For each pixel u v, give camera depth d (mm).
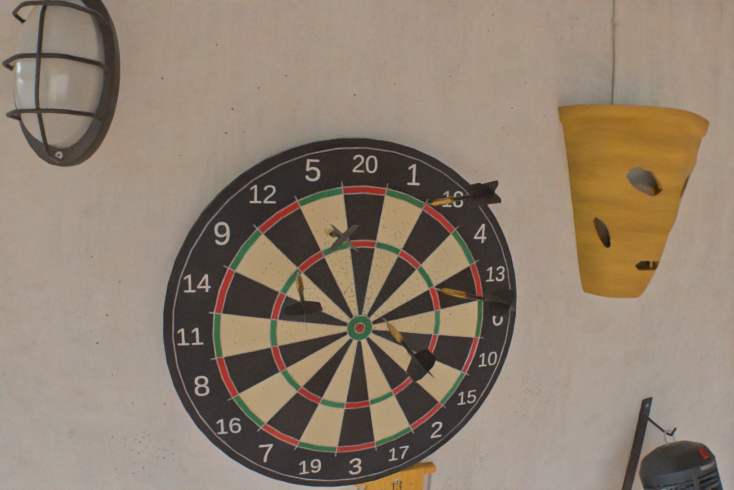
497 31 611
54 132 392
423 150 599
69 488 500
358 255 547
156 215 500
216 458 562
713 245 843
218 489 568
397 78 573
